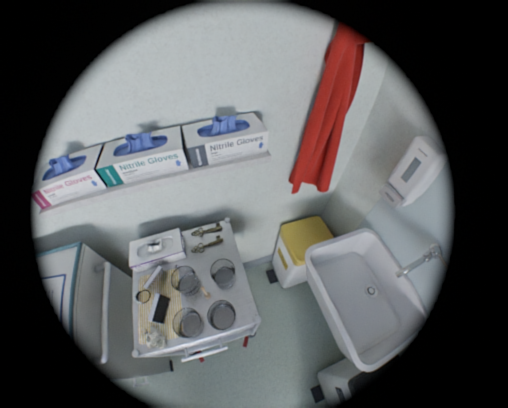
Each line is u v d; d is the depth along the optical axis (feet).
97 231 2.492
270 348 4.051
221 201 2.814
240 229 3.605
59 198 1.418
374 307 2.425
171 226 2.914
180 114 1.694
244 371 3.776
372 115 2.278
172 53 1.296
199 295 2.172
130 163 1.432
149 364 2.726
